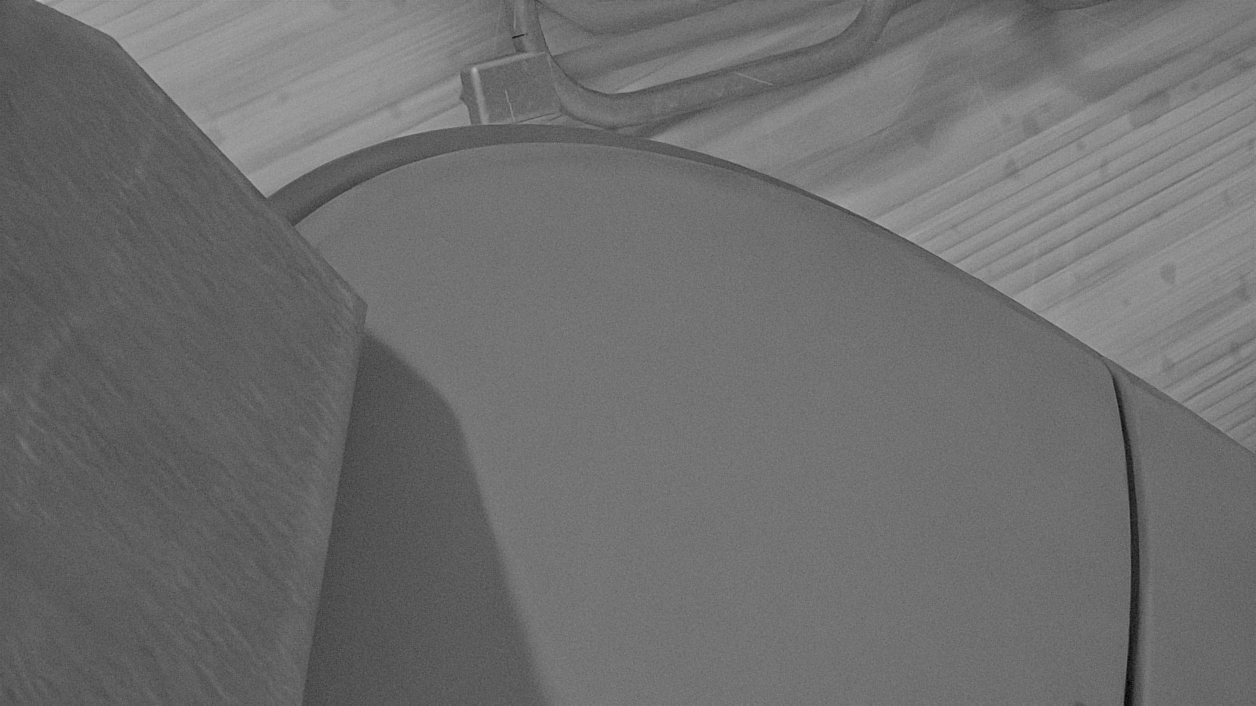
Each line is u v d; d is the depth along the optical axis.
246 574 0.067
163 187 0.076
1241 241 0.435
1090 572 0.095
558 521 0.086
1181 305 0.430
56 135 0.073
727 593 0.087
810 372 0.093
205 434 0.070
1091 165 0.422
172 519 0.066
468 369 0.088
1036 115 0.418
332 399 0.077
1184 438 0.103
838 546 0.090
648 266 0.093
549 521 0.086
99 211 0.072
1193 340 0.432
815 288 0.096
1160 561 0.097
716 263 0.094
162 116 0.079
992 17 0.414
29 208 0.069
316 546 0.071
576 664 0.084
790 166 0.401
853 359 0.094
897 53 0.407
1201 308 0.432
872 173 0.406
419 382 0.087
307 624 0.068
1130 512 0.099
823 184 0.403
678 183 0.097
